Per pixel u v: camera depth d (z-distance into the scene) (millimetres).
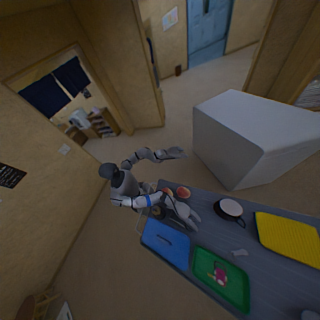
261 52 1063
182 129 2137
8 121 1059
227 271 450
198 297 902
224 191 1236
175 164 1750
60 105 1581
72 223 1743
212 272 467
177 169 1681
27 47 1111
